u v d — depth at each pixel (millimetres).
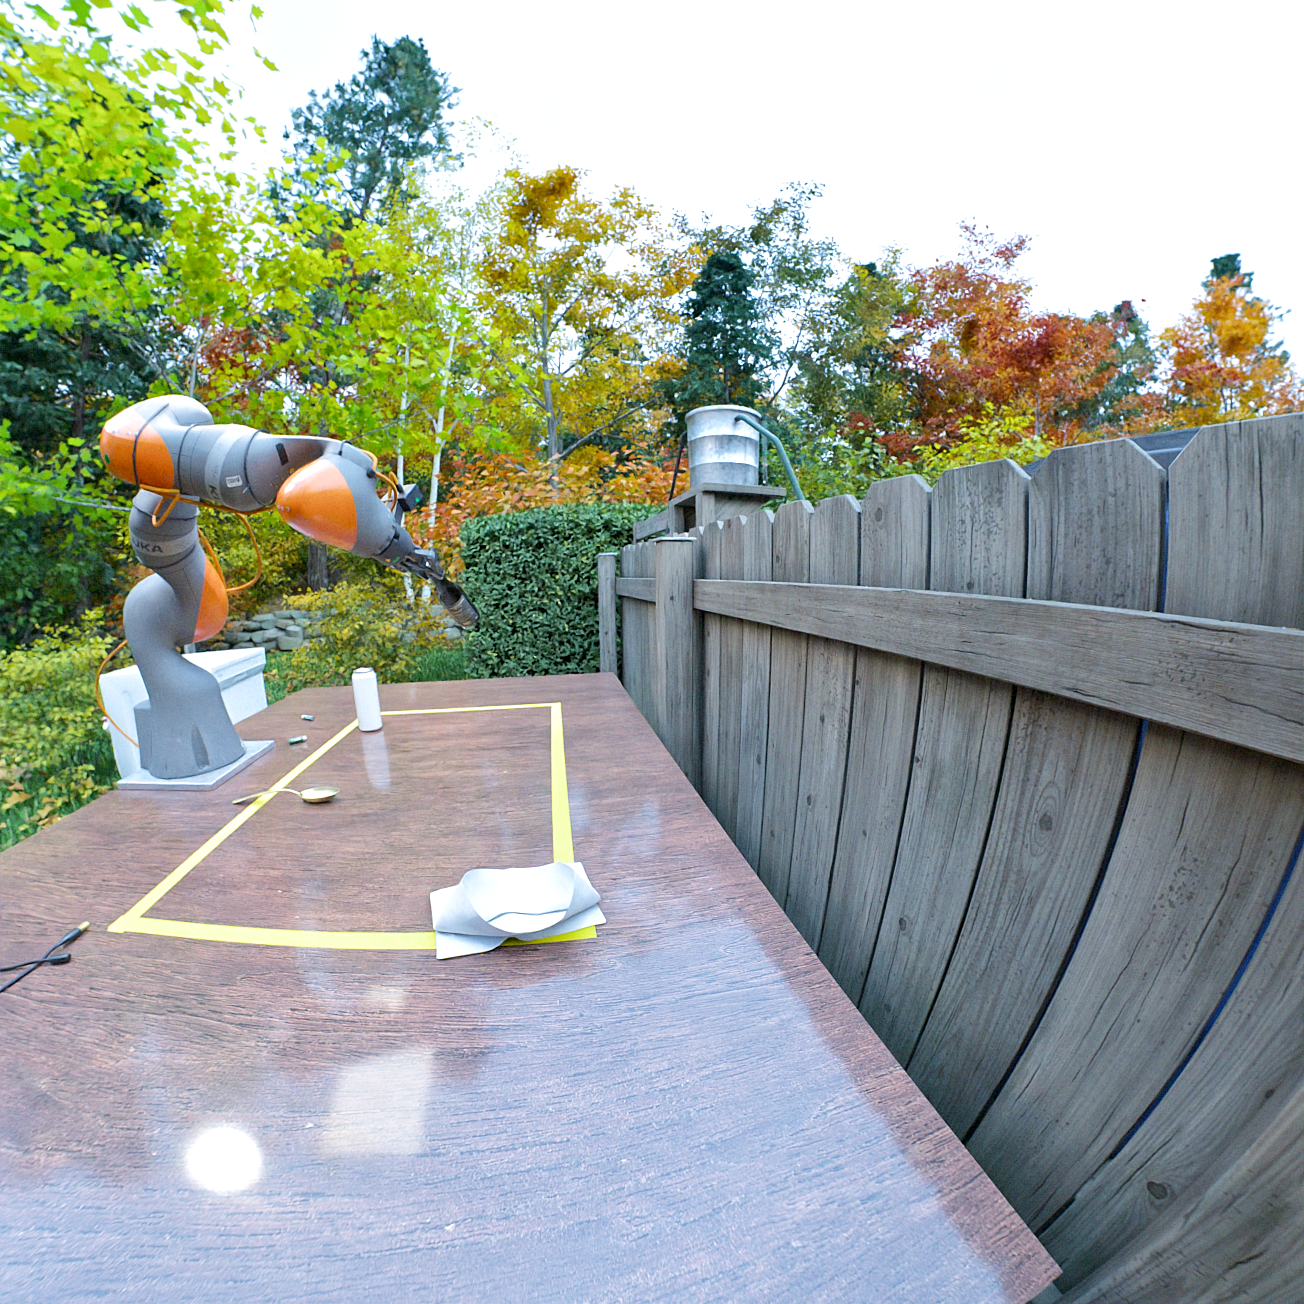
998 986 415
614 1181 215
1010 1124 351
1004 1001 403
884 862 644
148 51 1391
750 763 1120
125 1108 169
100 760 2162
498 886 519
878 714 662
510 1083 288
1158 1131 205
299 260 5527
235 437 526
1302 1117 88
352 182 7873
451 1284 138
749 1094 285
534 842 671
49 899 327
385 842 633
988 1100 391
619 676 2971
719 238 16894
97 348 6131
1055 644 347
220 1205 140
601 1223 186
